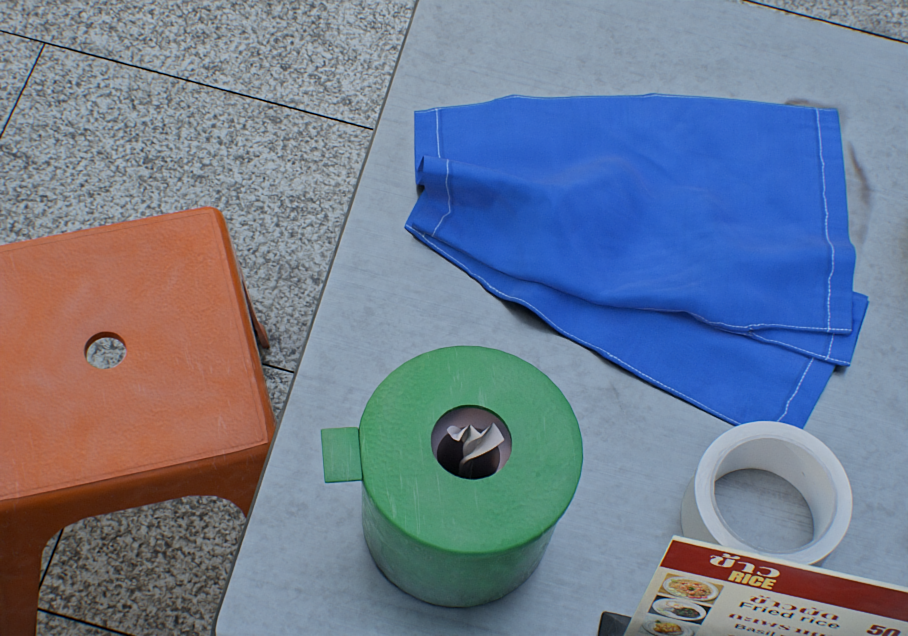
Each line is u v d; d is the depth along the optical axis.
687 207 1.262
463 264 1.240
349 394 1.191
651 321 1.224
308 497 1.155
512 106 1.297
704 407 1.202
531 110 1.300
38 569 1.462
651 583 0.984
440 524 1.026
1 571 1.449
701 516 1.114
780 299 1.234
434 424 1.052
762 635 1.017
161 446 1.403
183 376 1.434
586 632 1.125
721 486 1.178
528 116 1.295
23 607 1.508
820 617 0.975
